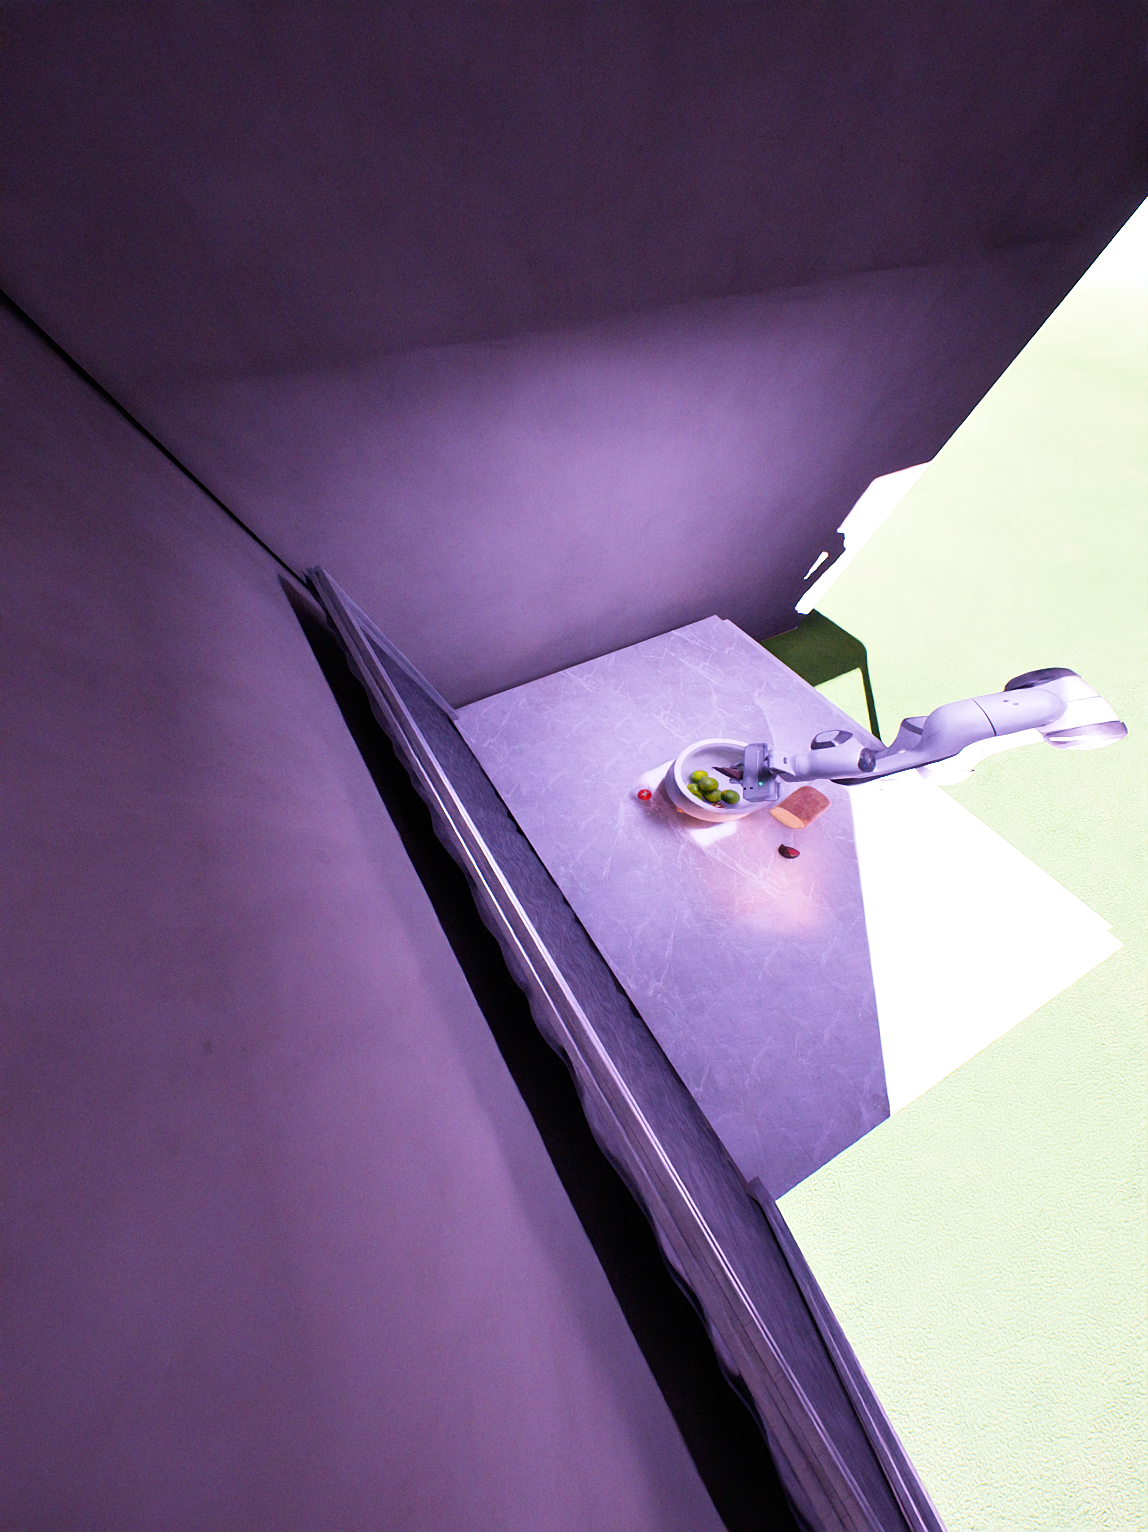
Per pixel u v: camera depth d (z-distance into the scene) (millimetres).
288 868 310
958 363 1223
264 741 391
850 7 551
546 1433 215
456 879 636
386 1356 174
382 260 575
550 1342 253
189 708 323
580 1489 212
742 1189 836
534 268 648
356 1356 165
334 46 431
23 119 400
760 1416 312
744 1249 575
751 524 1506
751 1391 304
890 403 1252
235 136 452
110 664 279
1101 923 1148
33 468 337
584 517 1143
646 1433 276
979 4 598
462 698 1744
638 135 572
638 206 635
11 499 293
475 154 529
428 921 462
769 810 1303
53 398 444
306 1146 198
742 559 1699
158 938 197
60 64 386
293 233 524
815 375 1048
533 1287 268
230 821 287
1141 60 742
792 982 1083
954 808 1322
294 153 476
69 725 224
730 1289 329
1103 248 1074
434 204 551
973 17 607
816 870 1229
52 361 501
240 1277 150
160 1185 146
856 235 800
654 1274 419
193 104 427
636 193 622
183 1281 137
